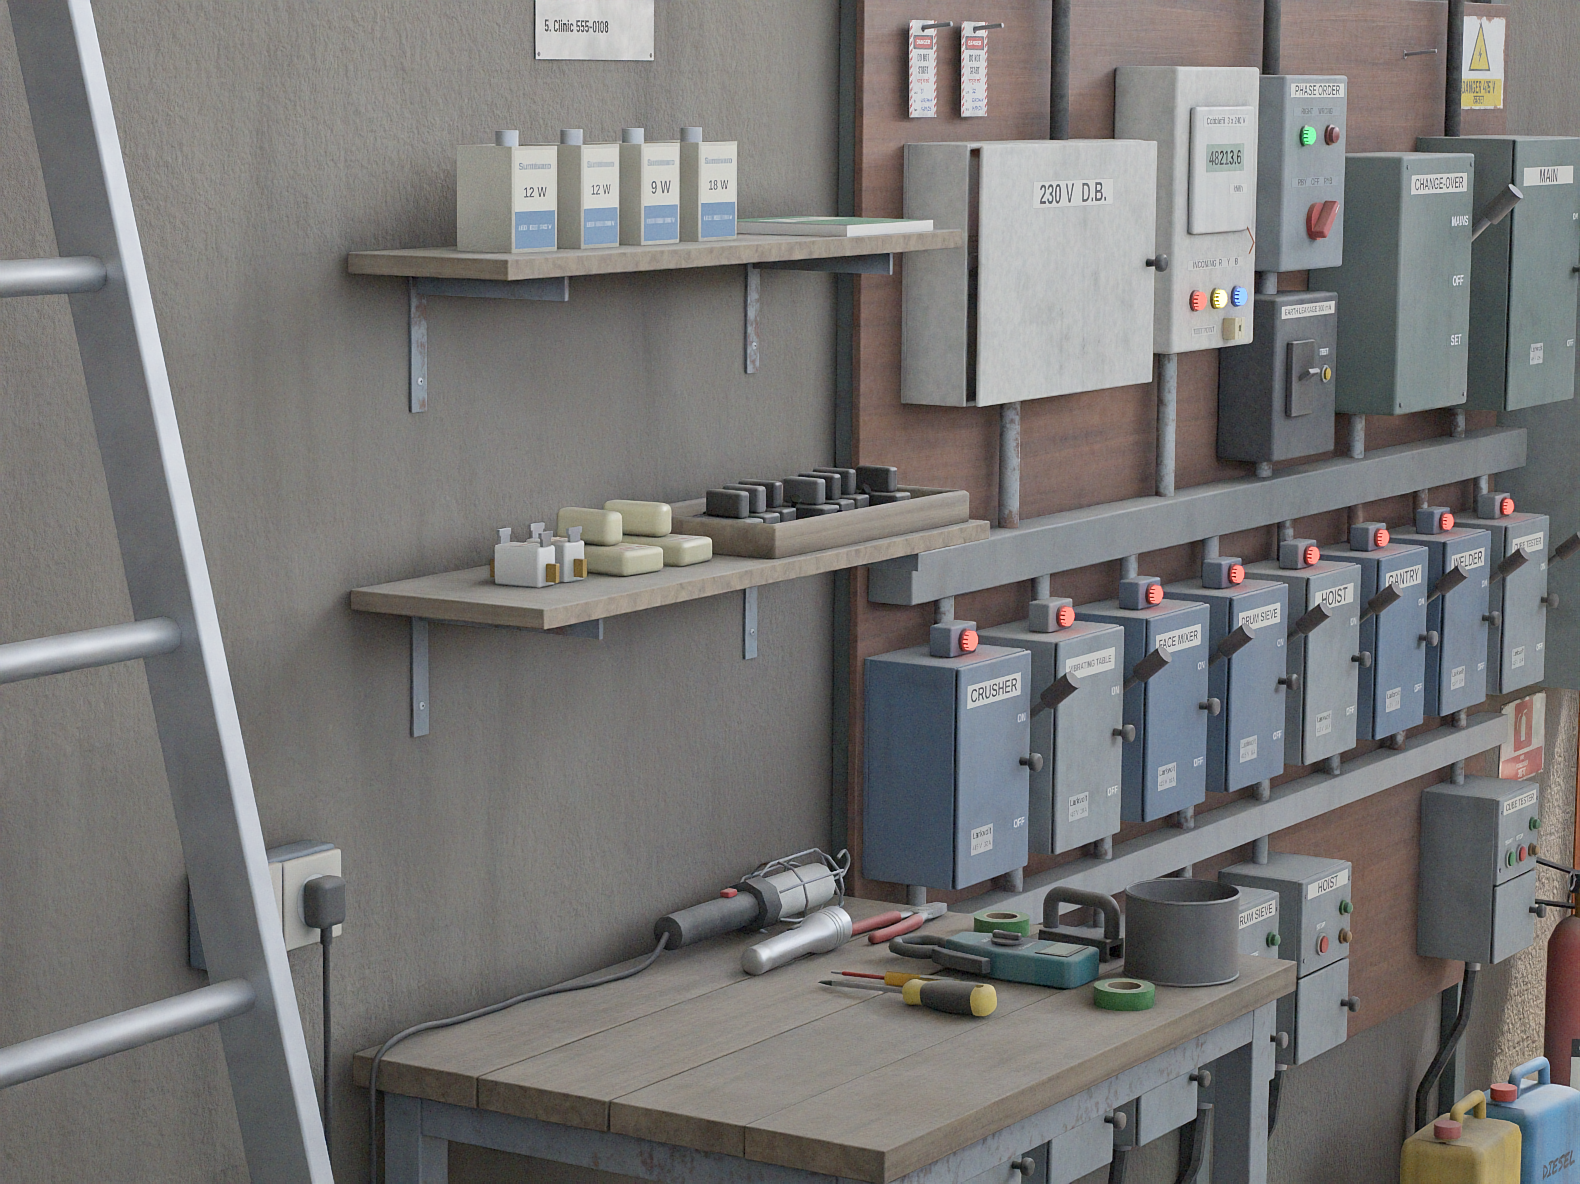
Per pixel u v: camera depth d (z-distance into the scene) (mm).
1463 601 5574
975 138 4495
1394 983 5802
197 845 2887
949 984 3827
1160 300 4781
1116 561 4896
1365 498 5408
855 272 4103
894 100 4330
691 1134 3452
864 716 4384
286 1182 2878
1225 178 4848
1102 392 4824
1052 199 4449
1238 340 4942
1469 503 5901
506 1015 3803
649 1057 3649
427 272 3513
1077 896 4072
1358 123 5428
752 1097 3512
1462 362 5464
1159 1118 4844
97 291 2877
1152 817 4756
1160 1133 4850
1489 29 5812
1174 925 3935
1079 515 4717
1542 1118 5744
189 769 2883
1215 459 5120
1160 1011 3841
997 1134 3554
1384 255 5256
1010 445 4565
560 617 3509
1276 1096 5310
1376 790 5567
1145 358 4687
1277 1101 5311
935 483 4481
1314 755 5163
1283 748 5075
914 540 4051
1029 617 4588
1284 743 5154
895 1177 3358
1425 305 5332
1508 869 5818
